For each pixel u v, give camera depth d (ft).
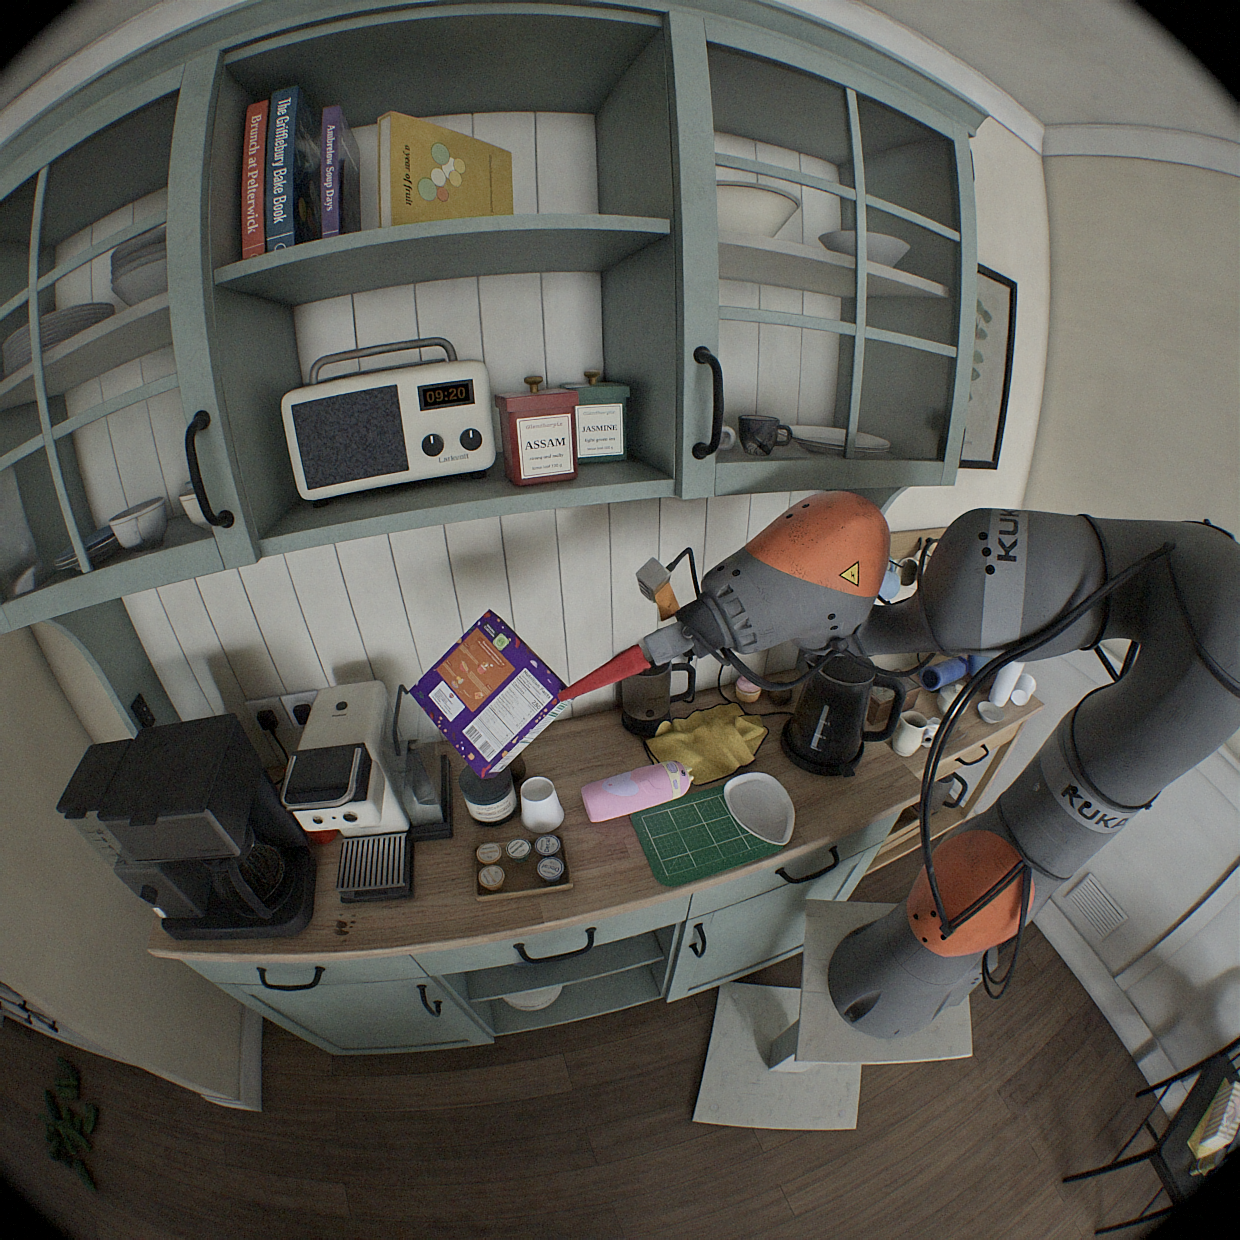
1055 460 3.521
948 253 1.667
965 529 1.120
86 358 1.134
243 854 1.862
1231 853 1.581
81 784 1.412
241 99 0.773
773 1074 3.213
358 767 2.019
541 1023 3.612
